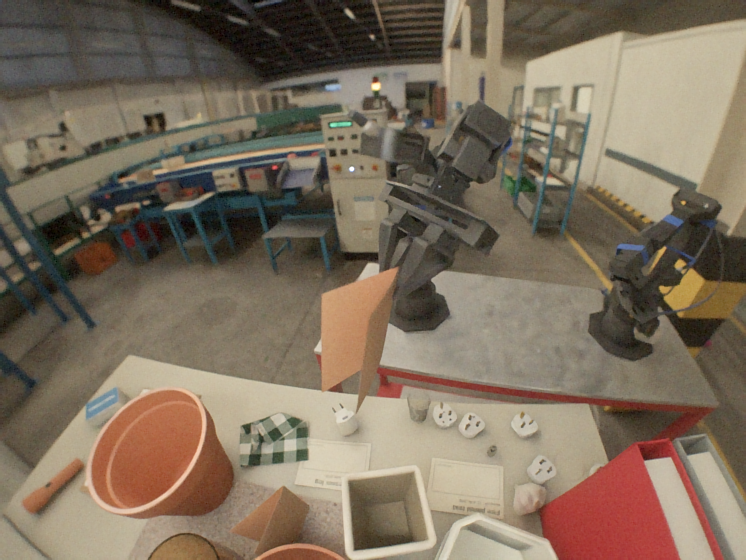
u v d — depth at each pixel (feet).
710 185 2.630
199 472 1.144
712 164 2.474
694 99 7.034
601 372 2.041
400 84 85.562
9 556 0.723
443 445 1.798
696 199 1.540
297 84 89.727
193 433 1.642
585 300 2.803
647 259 1.578
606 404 1.926
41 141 8.050
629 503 0.708
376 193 8.178
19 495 1.227
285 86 90.096
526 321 2.618
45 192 8.555
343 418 1.797
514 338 2.454
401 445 1.820
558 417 1.861
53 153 8.717
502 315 2.714
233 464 1.701
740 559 0.400
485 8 27.682
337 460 1.740
